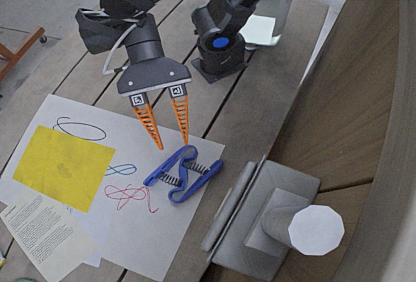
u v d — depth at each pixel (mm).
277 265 170
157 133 404
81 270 395
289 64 503
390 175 92
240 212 186
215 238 186
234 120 469
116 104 500
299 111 616
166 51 536
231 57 466
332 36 566
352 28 333
